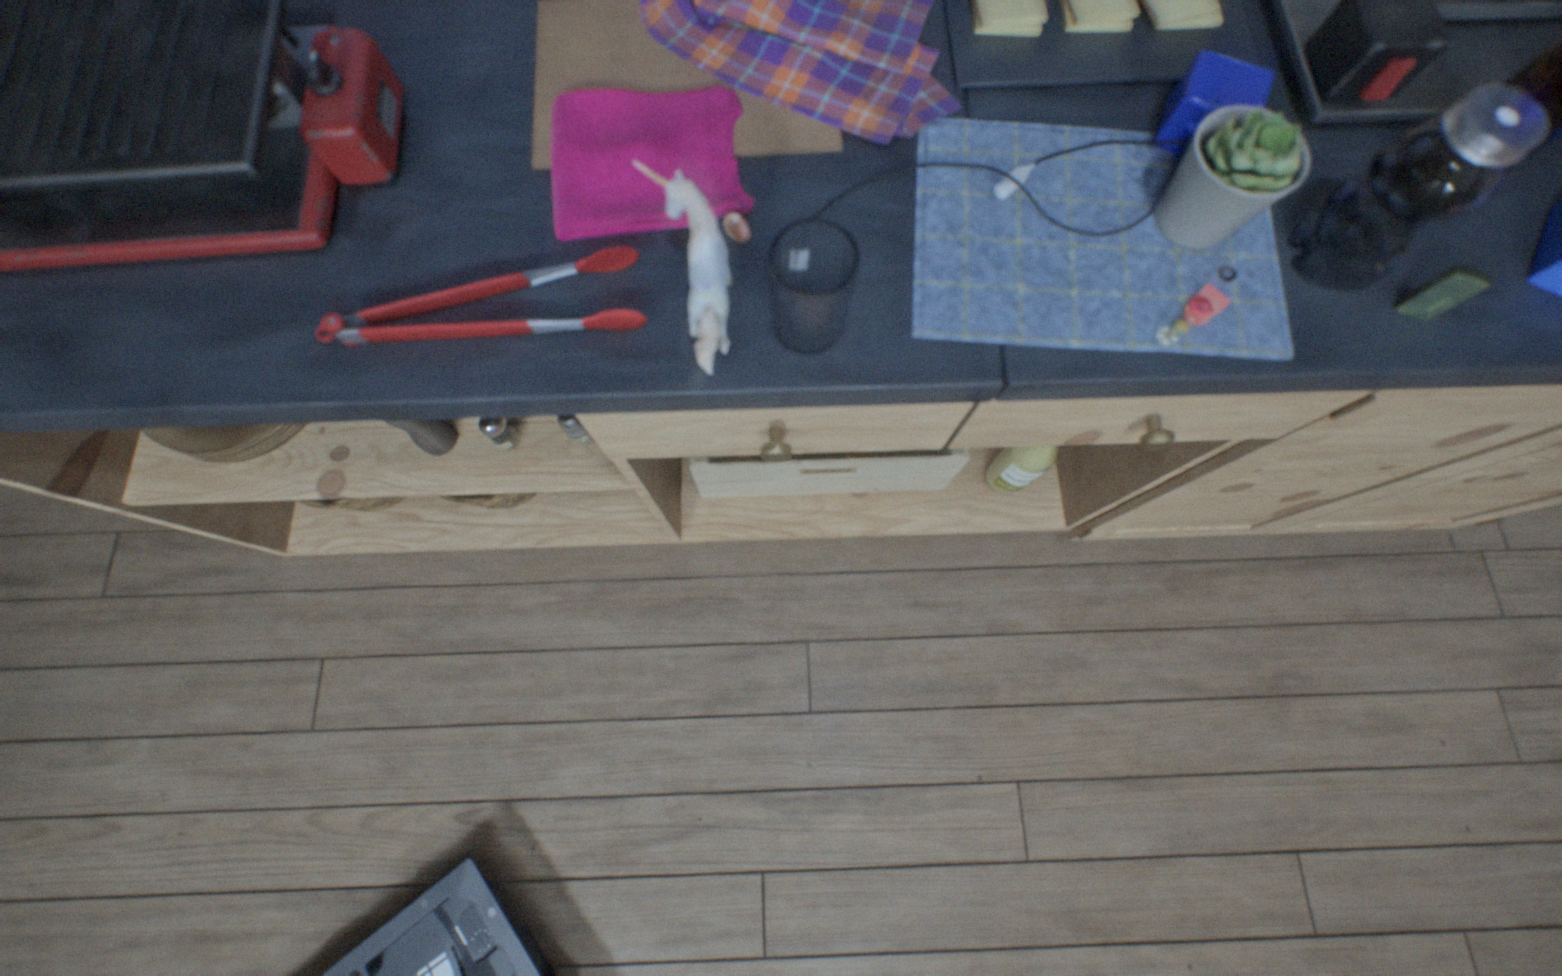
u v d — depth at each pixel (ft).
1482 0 1.974
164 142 1.574
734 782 4.185
